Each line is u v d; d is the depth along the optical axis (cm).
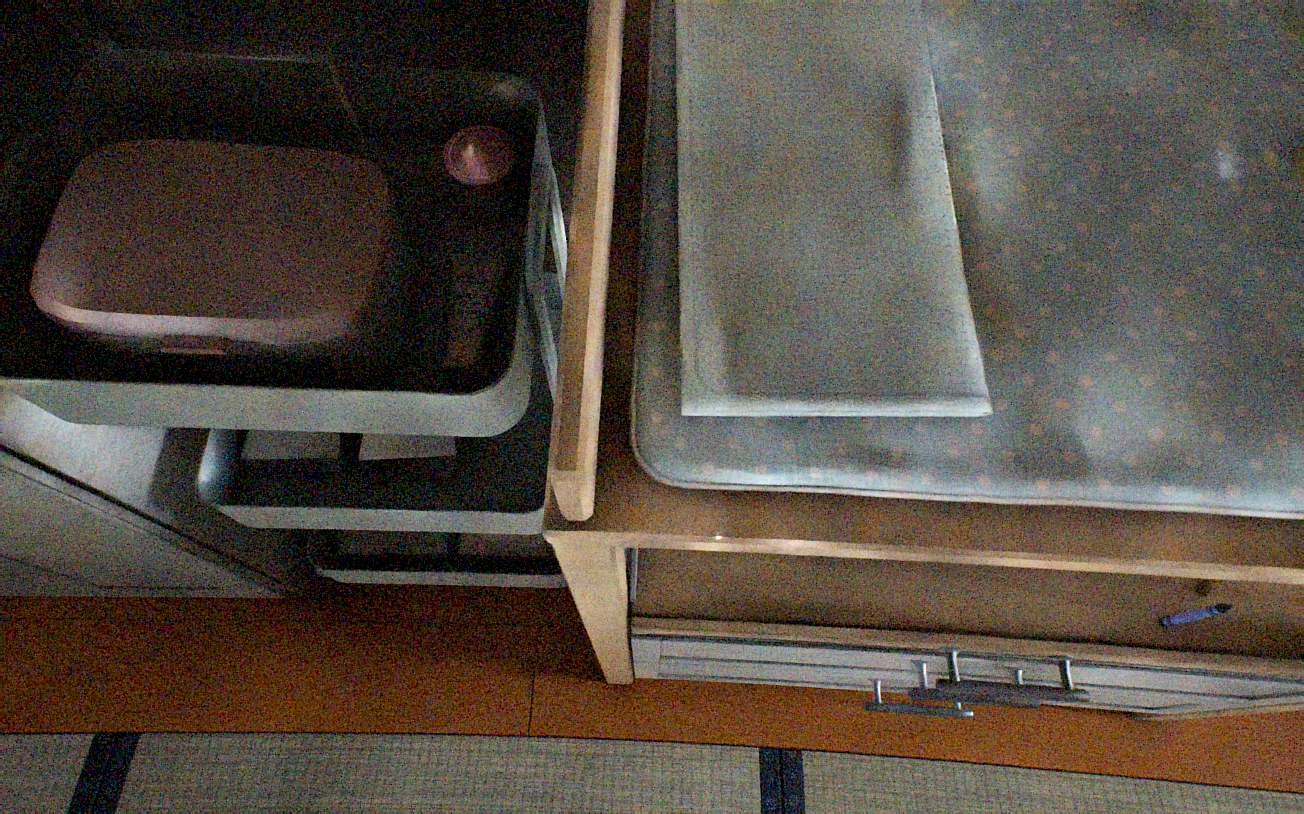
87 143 71.2
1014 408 46.0
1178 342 47.2
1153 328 47.5
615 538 44.9
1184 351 47.0
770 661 95.4
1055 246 50.1
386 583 120.6
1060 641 77.3
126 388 59.5
